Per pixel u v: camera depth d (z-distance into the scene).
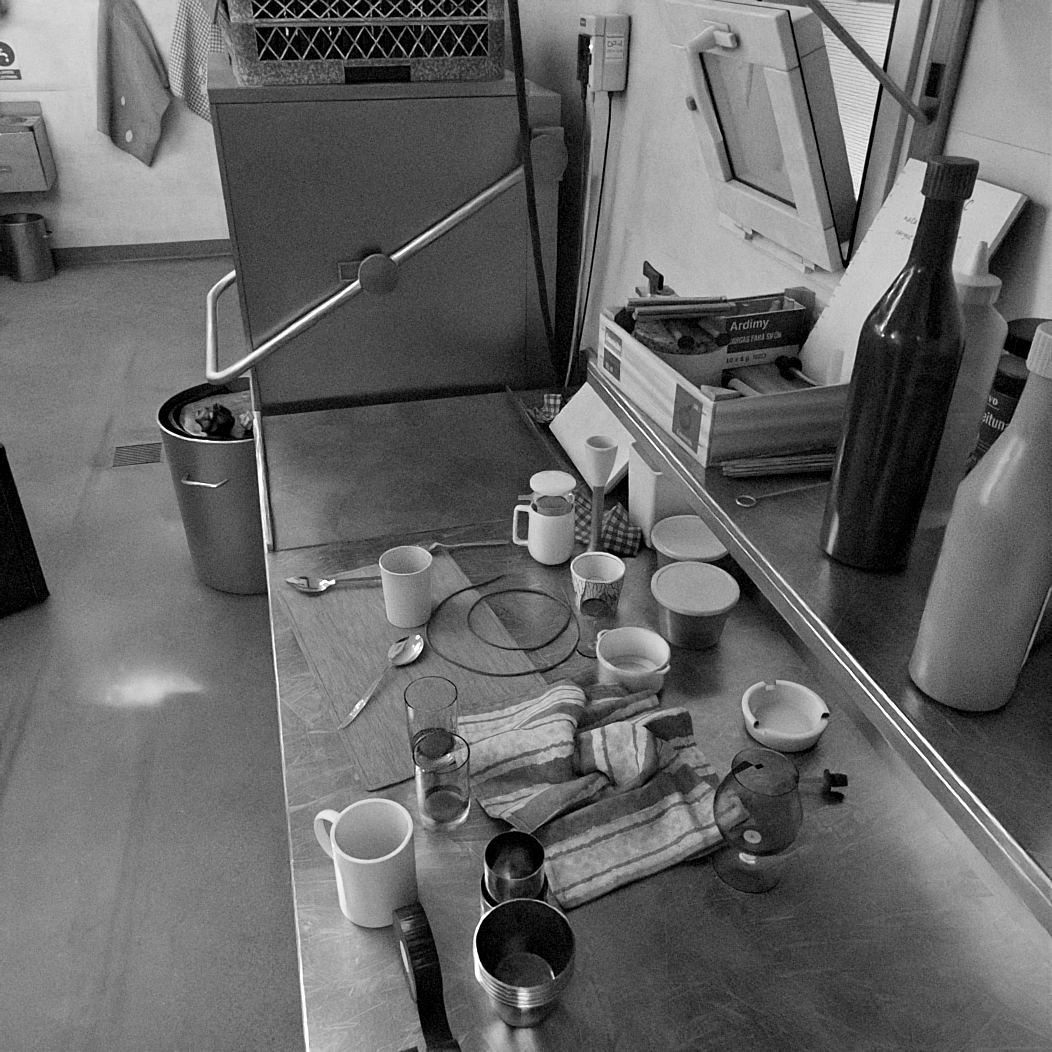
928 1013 0.910
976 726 0.604
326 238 1.887
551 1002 0.862
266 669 2.731
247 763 2.422
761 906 1.007
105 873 2.138
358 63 1.764
